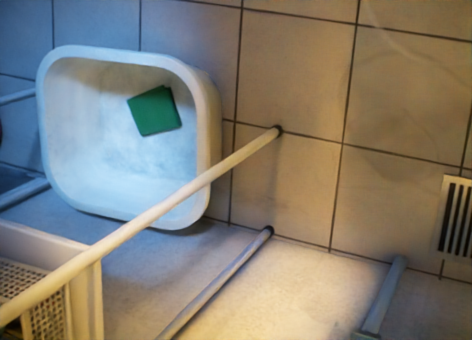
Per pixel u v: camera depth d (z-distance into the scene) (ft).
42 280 1.822
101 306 2.125
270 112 3.504
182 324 2.756
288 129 3.497
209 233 3.720
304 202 3.593
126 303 2.952
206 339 2.759
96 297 2.089
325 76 3.337
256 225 3.746
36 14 3.857
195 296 3.074
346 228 3.550
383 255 3.520
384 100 3.266
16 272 2.104
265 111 3.513
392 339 2.897
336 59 3.290
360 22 3.192
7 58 4.036
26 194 3.831
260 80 3.470
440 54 3.103
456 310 3.182
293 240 3.689
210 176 2.751
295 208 3.624
